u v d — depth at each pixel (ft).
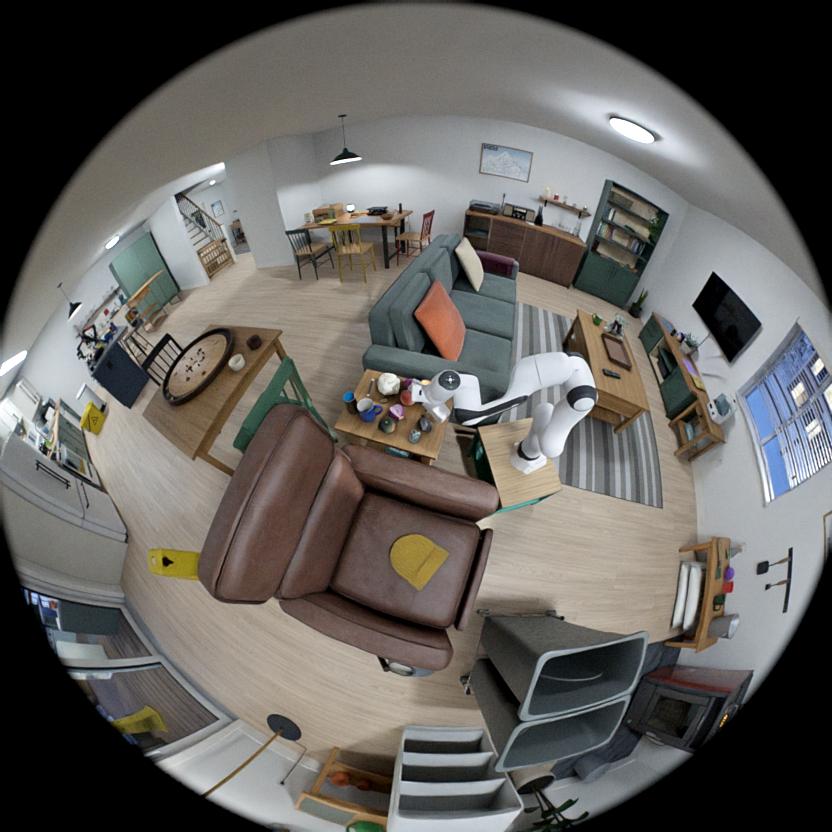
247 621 3.463
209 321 8.941
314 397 6.383
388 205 10.129
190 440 3.014
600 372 5.033
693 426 5.127
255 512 1.830
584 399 2.072
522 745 0.983
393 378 3.977
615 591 3.752
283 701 2.485
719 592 1.868
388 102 3.226
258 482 1.922
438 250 5.445
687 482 4.917
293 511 2.208
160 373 7.325
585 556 4.299
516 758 0.754
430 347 5.316
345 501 3.238
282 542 2.078
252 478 1.891
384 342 4.549
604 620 3.428
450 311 4.625
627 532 4.451
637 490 4.962
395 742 2.148
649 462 5.351
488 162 6.734
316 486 2.577
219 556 1.508
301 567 2.429
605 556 4.234
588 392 2.033
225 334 4.312
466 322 5.832
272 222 8.733
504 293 6.642
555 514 4.846
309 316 8.301
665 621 2.911
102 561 2.278
